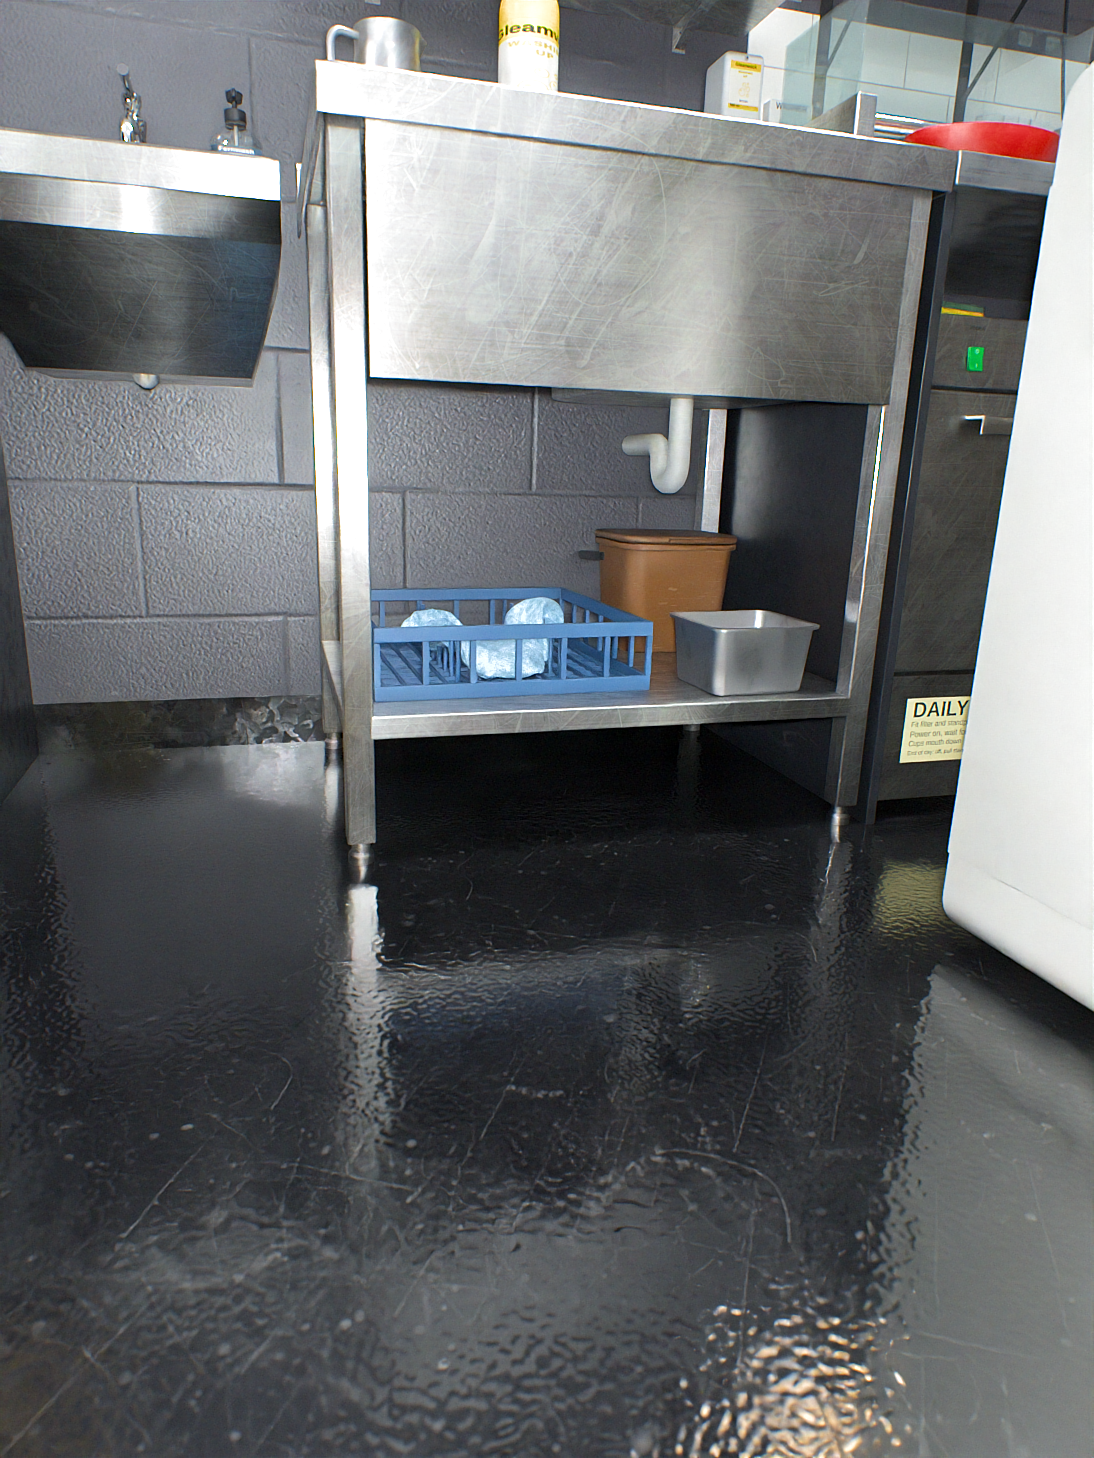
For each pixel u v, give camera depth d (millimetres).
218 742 1722
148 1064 818
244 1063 823
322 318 1532
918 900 1181
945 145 1258
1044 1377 557
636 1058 847
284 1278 608
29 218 1143
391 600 1610
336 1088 794
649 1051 858
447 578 1761
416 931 1064
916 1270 630
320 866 1227
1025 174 1204
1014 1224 671
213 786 1512
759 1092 806
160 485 1586
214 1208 663
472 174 1036
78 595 1596
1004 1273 629
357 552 1124
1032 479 911
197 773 1571
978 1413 534
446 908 1121
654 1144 740
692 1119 769
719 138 1091
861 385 1228
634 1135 749
